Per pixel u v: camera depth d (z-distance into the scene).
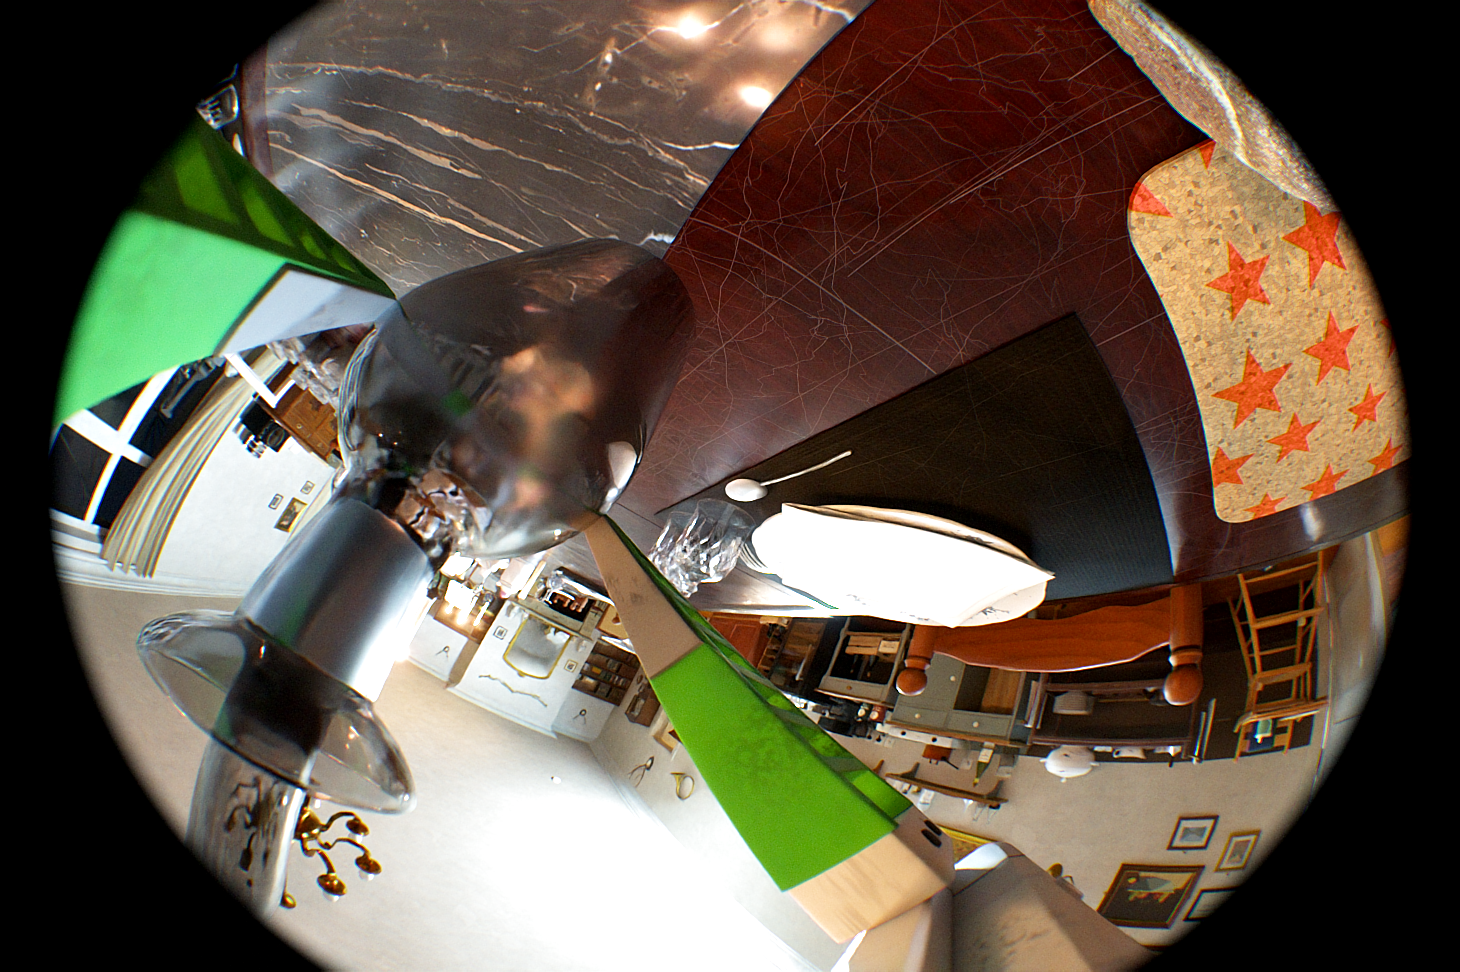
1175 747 0.679
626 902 1.726
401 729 2.919
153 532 0.925
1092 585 0.256
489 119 0.106
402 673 4.535
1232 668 0.791
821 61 0.069
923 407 0.191
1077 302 0.108
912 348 0.166
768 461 0.290
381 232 0.190
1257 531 0.117
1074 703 1.318
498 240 0.181
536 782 3.554
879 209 0.116
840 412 0.222
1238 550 0.138
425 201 0.159
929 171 0.094
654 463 0.366
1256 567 0.133
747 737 0.051
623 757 5.289
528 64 0.078
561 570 1.552
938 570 0.306
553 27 0.061
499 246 0.185
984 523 0.251
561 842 2.391
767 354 0.205
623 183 0.134
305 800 0.620
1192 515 0.149
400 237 0.192
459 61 0.071
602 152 0.121
